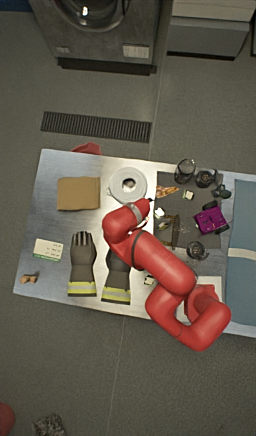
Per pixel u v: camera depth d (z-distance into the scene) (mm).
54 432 1738
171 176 1056
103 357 1819
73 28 1690
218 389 1727
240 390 1715
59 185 1057
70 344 1850
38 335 1878
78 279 1012
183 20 1792
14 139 2105
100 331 1845
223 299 977
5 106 2154
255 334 950
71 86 2127
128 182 1069
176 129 2000
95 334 1845
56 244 1058
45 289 1039
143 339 1813
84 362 1825
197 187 1042
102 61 1991
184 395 1740
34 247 1066
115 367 1803
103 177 1081
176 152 1976
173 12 1760
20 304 1919
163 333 1807
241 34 1780
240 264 985
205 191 1037
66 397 1803
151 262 572
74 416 1781
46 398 1813
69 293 1012
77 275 1015
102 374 1804
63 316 1881
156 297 629
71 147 2053
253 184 1020
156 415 1738
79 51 1895
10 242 1990
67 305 1890
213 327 686
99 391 1790
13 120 2130
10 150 2095
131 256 610
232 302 968
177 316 966
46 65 2174
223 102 1998
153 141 2003
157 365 1782
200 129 1984
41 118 2110
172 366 1772
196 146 1969
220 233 1011
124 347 1816
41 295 1037
